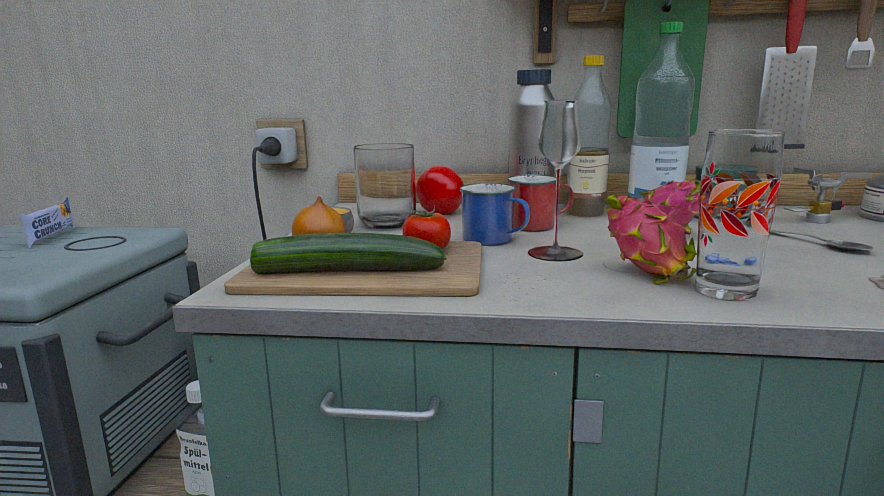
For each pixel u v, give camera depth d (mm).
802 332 546
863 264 726
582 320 570
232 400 655
